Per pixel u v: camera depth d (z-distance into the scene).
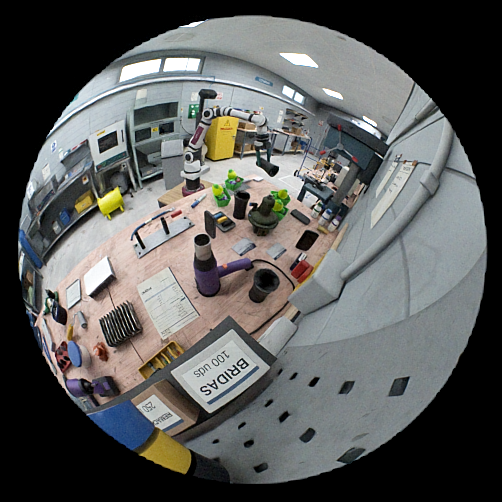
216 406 0.082
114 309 0.293
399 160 0.254
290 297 0.303
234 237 0.610
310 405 0.053
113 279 0.372
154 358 0.278
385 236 0.144
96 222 1.445
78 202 1.179
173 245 0.527
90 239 1.257
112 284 0.366
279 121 3.913
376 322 0.088
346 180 0.850
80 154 0.765
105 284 0.347
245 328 0.406
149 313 0.360
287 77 2.124
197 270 0.333
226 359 0.117
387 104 0.877
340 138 0.645
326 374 0.074
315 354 0.113
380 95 0.753
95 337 0.227
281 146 4.340
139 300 0.373
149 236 0.519
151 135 1.494
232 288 0.478
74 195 1.098
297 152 5.547
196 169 0.797
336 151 0.753
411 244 0.095
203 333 0.371
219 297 0.450
